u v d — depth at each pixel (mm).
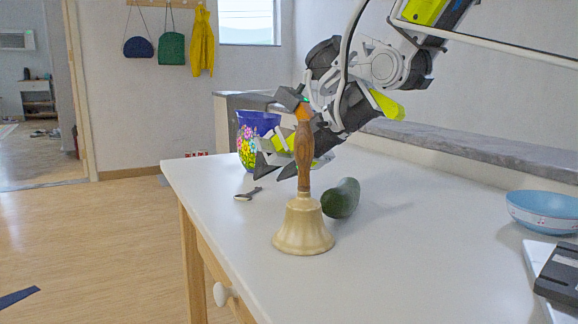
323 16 3220
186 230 915
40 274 1791
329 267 429
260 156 561
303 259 447
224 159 928
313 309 354
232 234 513
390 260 444
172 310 1535
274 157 538
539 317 340
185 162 899
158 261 1924
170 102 3396
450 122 2162
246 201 639
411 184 732
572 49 1551
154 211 2591
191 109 3493
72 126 4215
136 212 2572
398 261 442
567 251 410
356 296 374
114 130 3242
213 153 3685
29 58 7143
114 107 3201
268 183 738
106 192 2980
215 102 2515
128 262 1912
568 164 643
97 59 3061
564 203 546
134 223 2391
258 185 726
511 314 345
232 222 553
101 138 3211
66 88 4104
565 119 1608
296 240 462
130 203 2742
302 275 413
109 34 3058
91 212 2568
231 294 509
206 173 807
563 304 333
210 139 3639
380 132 1025
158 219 2456
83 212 2568
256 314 366
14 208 2633
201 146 3616
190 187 713
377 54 460
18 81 6828
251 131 765
